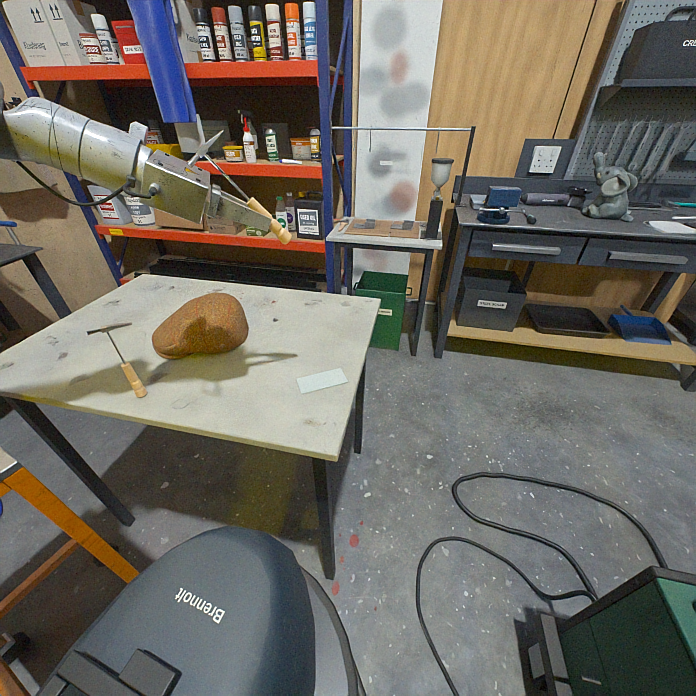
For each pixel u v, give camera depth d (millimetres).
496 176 2071
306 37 1490
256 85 2089
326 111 1618
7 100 1838
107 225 2346
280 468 1388
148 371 732
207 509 1244
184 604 283
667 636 513
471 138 1561
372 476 1359
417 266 2501
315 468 661
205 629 269
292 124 2202
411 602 1010
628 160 1754
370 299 1018
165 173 389
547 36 1687
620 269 2227
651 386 1815
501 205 1381
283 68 1552
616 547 1141
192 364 753
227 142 1993
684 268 1423
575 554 1122
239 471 1376
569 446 1486
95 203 401
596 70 1729
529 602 1012
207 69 1620
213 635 266
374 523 1204
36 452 1448
